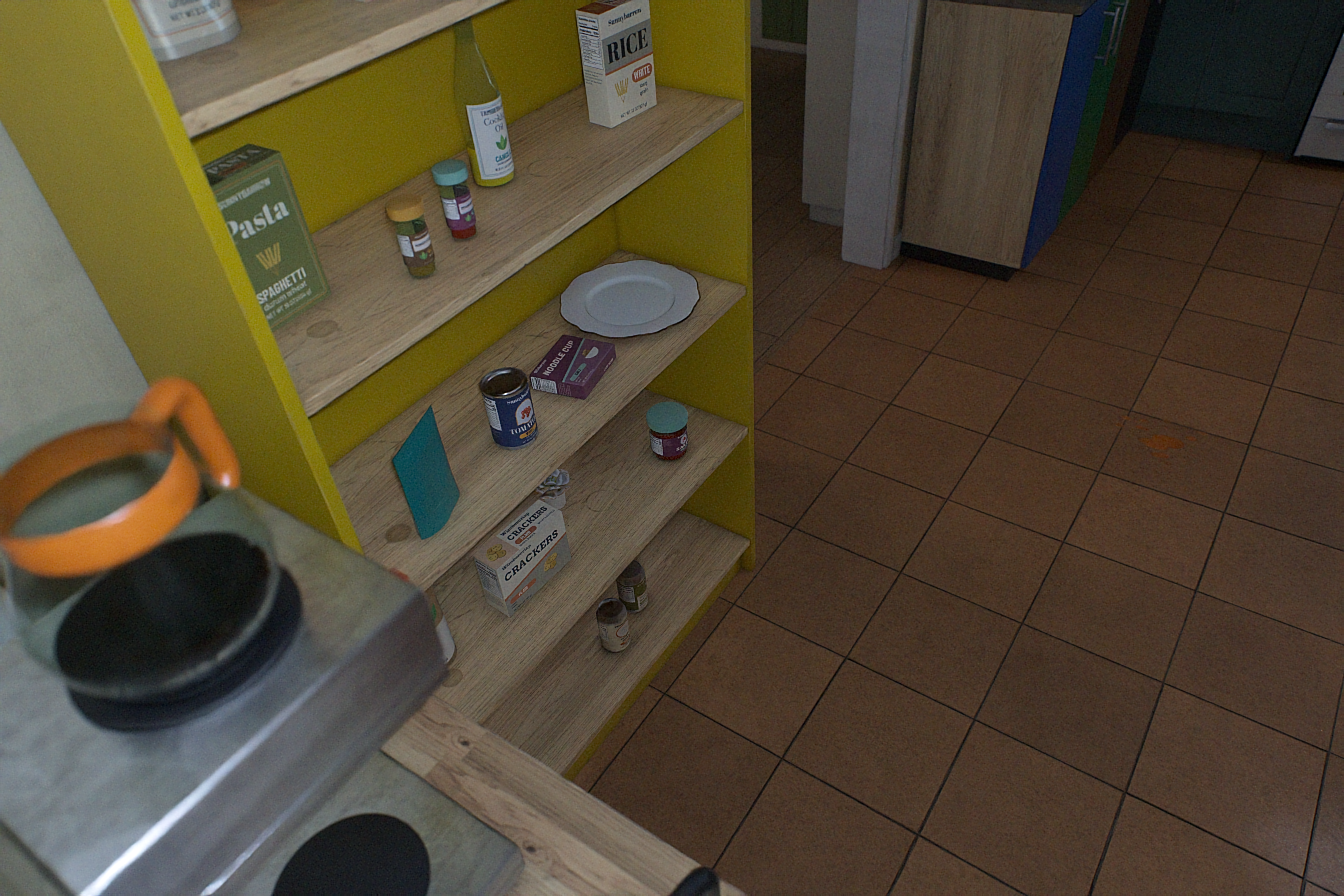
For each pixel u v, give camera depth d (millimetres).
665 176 1794
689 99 1620
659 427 1939
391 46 987
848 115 3378
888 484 2589
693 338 1732
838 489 2588
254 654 607
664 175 1794
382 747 1044
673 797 1948
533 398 1613
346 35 973
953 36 2929
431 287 1212
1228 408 2725
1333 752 1933
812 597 2313
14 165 1042
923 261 3442
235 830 577
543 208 1356
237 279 924
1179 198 3641
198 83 893
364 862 889
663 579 2232
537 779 1001
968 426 2746
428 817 923
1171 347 2956
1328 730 1969
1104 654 2136
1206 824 1839
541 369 1621
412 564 1342
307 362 1103
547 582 1775
